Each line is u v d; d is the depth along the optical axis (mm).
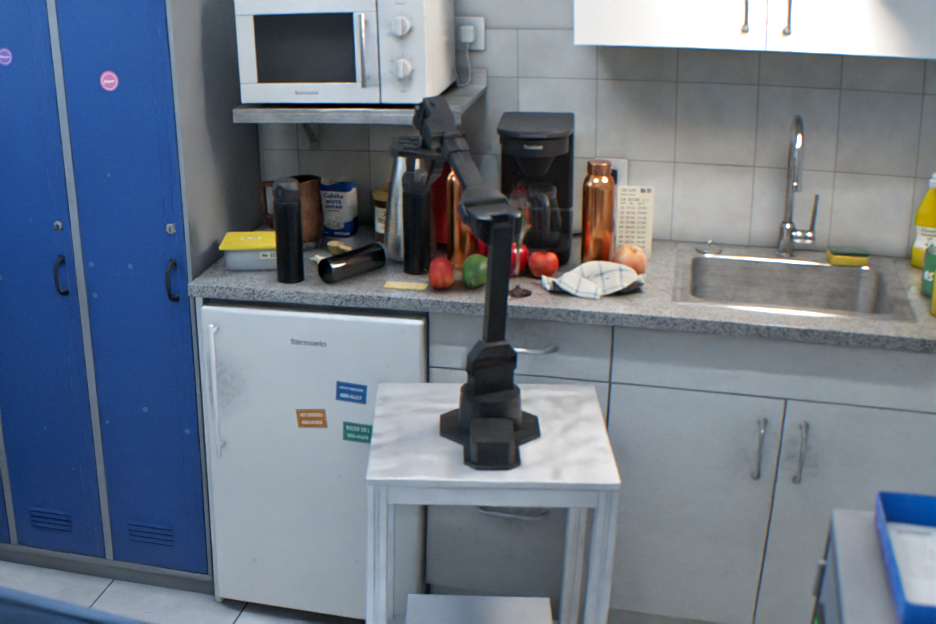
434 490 2324
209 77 3045
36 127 3092
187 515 3361
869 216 2716
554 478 2259
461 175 2375
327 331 2891
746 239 2888
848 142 2675
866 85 2603
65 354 3331
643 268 2691
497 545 2948
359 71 2818
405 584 3065
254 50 2914
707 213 2911
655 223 2985
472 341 2775
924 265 2453
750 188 2834
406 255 2905
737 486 2605
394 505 2836
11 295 3334
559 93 2970
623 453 2707
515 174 2970
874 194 2690
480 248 2937
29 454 3524
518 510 2886
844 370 2393
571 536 2745
